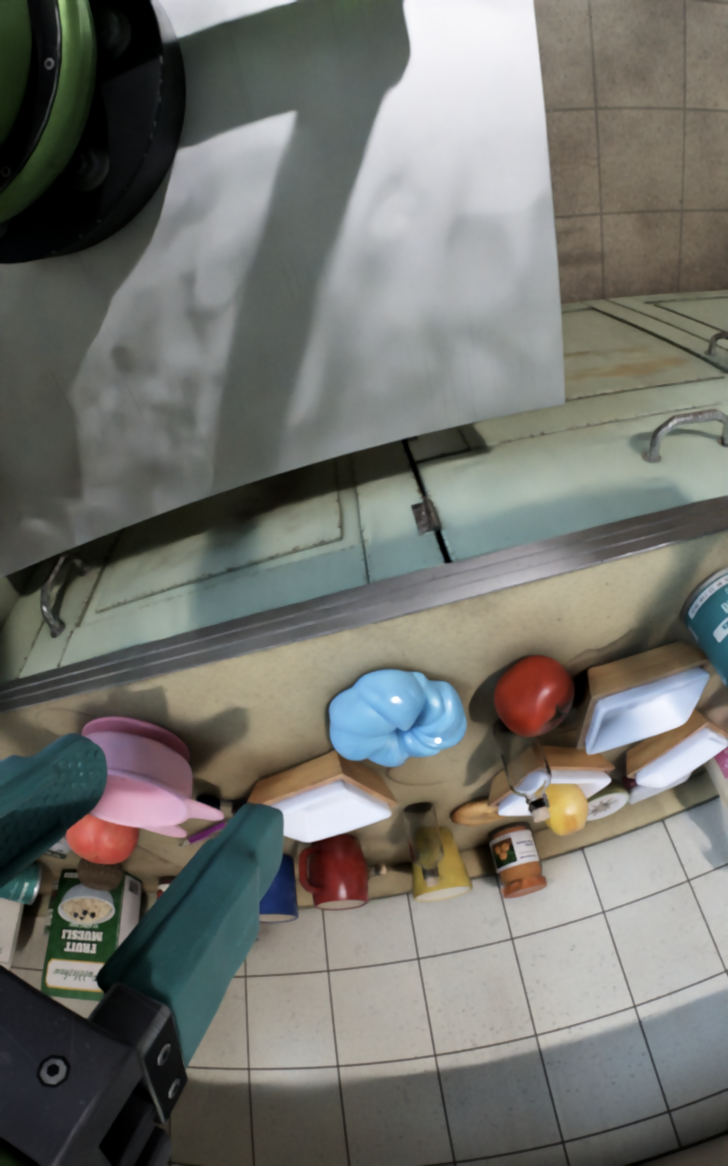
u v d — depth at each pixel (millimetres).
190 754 404
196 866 96
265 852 115
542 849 695
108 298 229
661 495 360
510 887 597
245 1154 428
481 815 575
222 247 225
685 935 548
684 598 355
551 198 227
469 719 423
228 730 383
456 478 433
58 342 239
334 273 248
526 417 499
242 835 110
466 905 668
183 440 306
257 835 113
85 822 395
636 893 615
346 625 318
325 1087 494
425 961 615
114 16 106
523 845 631
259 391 293
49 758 118
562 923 613
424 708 358
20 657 393
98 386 265
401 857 703
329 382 297
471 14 153
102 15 103
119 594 427
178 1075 61
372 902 700
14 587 480
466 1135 424
